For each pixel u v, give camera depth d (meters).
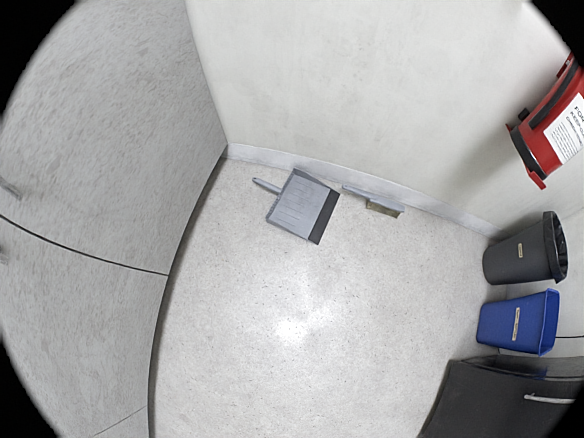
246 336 0.593
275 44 0.317
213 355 0.558
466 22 0.121
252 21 0.258
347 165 0.695
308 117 0.528
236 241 0.699
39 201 0.095
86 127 0.157
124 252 0.337
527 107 0.183
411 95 0.356
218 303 0.622
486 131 0.330
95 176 0.216
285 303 0.640
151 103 0.289
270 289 0.652
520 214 0.516
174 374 0.509
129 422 0.229
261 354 0.576
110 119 0.204
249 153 0.763
